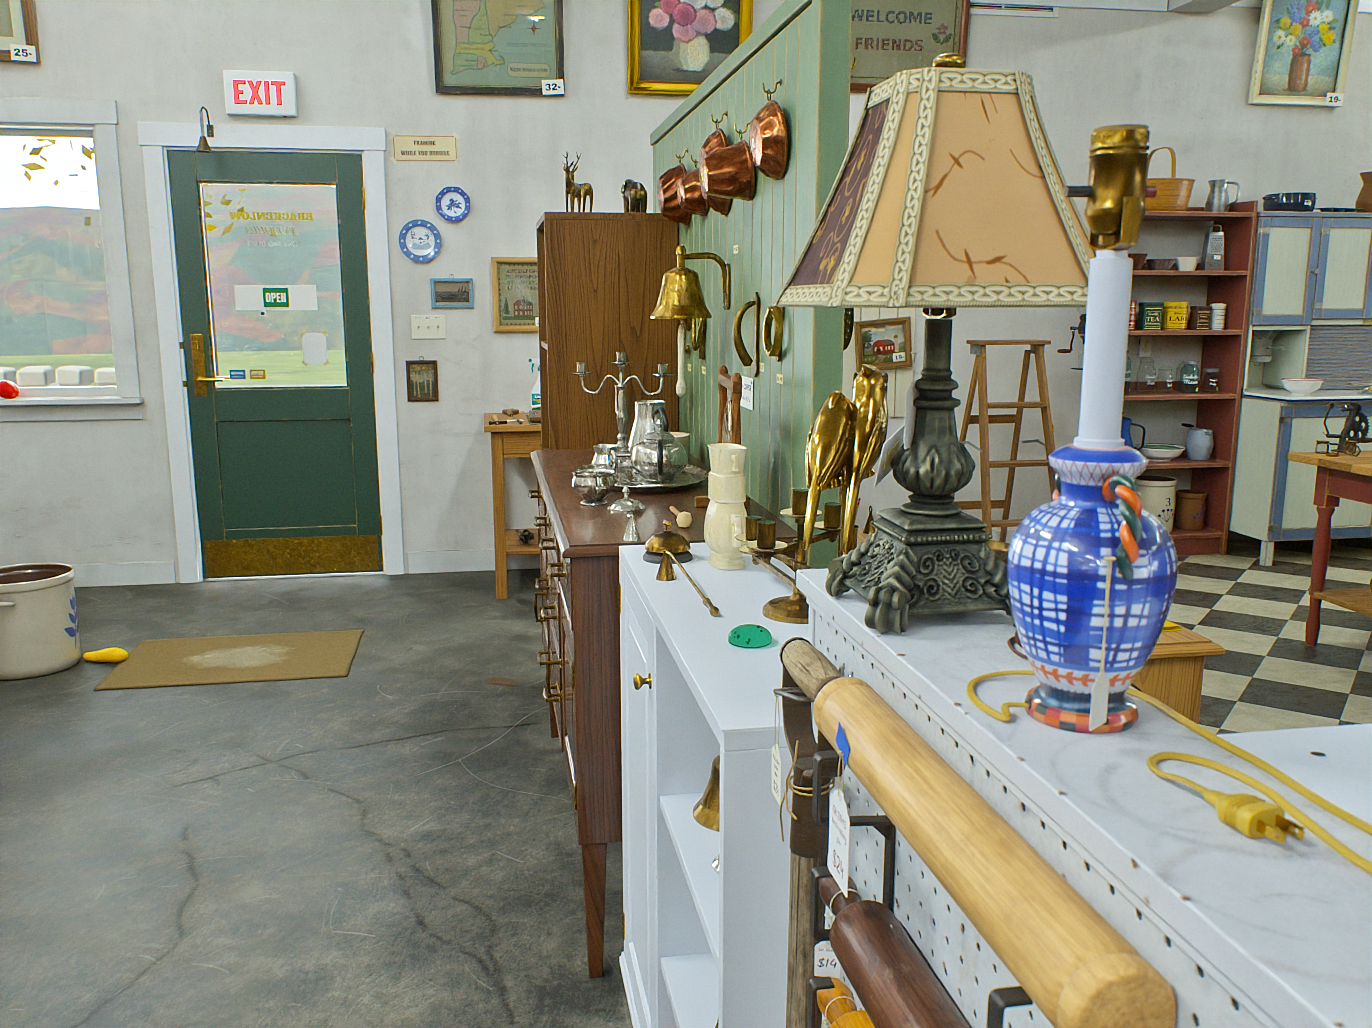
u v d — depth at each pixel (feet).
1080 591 2.247
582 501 8.146
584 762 7.103
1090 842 1.960
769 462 7.882
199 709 12.391
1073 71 18.936
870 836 3.245
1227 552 20.055
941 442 3.126
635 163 18.002
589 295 11.096
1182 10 18.948
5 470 17.260
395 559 18.467
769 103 7.164
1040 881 2.016
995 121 2.845
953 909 2.665
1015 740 2.314
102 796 10.213
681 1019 5.175
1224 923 1.633
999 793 2.400
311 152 17.160
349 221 17.447
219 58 16.705
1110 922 1.978
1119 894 1.947
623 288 11.140
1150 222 19.669
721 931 3.961
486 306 18.022
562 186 17.877
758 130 7.141
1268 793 2.045
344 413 17.969
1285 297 19.125
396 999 7.236
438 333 17.953
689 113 10.426
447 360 18.075
